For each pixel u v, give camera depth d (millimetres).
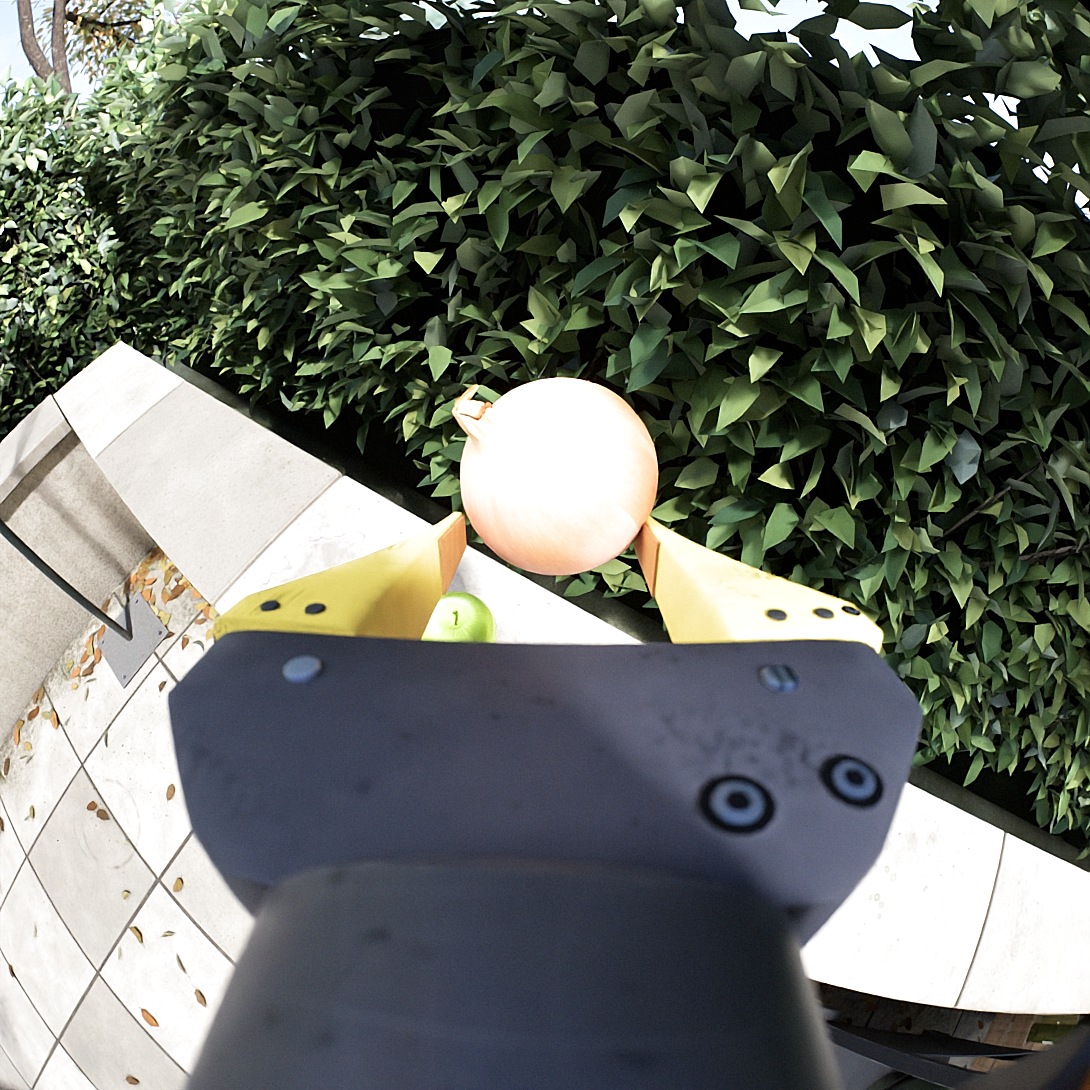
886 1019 524
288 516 575
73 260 728
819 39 157
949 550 453
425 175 538
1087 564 309
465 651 68
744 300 321
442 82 381
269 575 523
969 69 118
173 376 767
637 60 212
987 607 423
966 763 767
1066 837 657
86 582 953
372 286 544
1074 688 377
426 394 706
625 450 144
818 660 63
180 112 369
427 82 408
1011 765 528
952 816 375
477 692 59
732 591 97
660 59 207
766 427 445
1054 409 279
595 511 144
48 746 762
